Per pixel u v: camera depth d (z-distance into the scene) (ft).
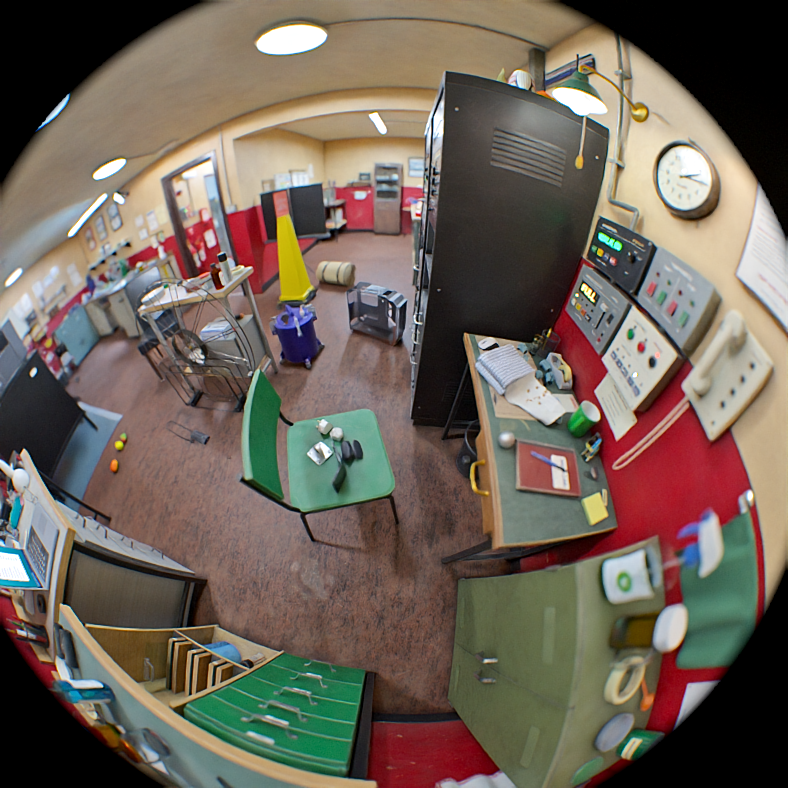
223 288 3.572
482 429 2.265
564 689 0.494
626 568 0.706
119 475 4.024
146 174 4.206
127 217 5.495
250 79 1.674
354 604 3.054
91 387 6.244
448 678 2.146
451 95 1.042
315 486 2.815
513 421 2.250
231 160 4.964
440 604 3.024
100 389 6.126
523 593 1.442
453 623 2.793
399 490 4.334
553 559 2.308
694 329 0.687
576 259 2.135
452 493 4.270
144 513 3.571
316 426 3.292
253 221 7.511
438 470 4.575
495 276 2.608
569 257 2.149
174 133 2.678
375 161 12.050
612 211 1.328
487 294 2.818
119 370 6.818
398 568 3.446
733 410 0.389
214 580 3.037
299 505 2.655
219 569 3.188
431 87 3.057
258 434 2.256
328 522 3.939
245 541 3.597
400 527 3.898
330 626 2.792
